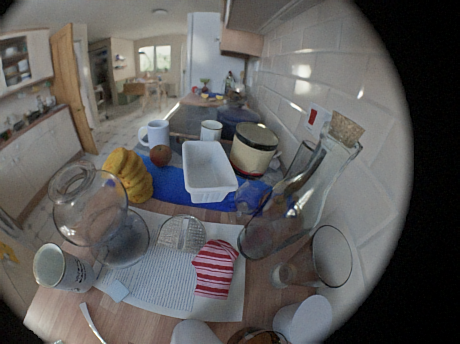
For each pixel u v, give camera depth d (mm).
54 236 852
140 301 145
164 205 320
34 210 998
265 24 418
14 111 851
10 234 404
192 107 958
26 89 941
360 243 72
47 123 1145
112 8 1152
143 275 187
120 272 184
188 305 145
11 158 703
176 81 4574
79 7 790
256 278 174
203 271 195
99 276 168
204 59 1231
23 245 486
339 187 163
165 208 314
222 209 311
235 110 566
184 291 167
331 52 148
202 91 1326
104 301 130
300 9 174
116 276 176
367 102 88
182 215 298
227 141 566
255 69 833
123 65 3598
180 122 732
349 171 141
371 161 88
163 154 386
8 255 205
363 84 87
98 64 4217
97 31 1985
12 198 697
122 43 3314
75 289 110
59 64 1093
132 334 90
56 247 125
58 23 906
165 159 391
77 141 1729
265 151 318
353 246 84
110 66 3351
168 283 179
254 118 538
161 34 3370
